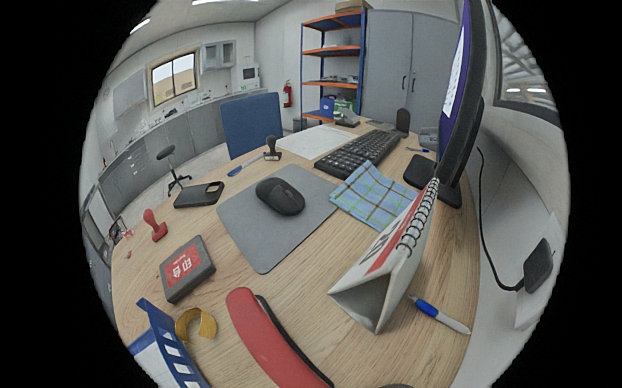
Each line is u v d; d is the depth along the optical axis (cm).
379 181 35.4
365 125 76.1
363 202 30.0
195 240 19.1
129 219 90.6
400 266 7.2
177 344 6.1
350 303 16.3
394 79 108.3
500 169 19.5
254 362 9.5
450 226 25.4
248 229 24.0
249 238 22.6
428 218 12.0
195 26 99.9
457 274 17.3
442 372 6.1
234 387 5.7
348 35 137.8
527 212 7.7
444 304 14.2
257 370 8.7
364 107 142.1
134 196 121.0
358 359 10.8
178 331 7.7
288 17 158.9
